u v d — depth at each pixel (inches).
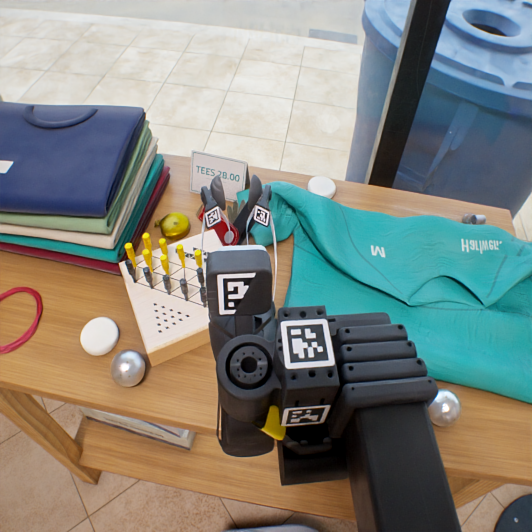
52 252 23.42
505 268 23.87
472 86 32.66
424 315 22.73
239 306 13.11
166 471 38.93
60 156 21.61
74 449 37.59
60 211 19.82
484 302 22.90
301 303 22.62
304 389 9.14
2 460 44.47
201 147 80.08
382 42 37.14
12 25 110.42
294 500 38.11
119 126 23.27
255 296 12.91
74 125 23.28
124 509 42.66
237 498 37.93
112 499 43.15
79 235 21.44
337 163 79.56
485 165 37.91
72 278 23.45
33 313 21.91
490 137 35.70
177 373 20.47
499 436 19.39
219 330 14.33
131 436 40.65
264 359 10.44
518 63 35.74
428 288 23.75
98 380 19.95
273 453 40.62
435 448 8.71
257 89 94.23
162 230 25.32
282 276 24.45
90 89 91.12
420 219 25.85
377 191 29.47
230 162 26.71
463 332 22.21
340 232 25.02
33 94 89.10
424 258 25.05
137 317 20.58
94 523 41.60
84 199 19.80
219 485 38.51
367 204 28.58
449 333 22.15
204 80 95.48
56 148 22.01
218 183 18.64
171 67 98.56
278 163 78.43
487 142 36.13
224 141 81.61
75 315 22.02
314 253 24.97
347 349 10.08
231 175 27.10
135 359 19.12
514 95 31.99
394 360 9.75
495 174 38.53
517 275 22.67
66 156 21.63
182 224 25.58
